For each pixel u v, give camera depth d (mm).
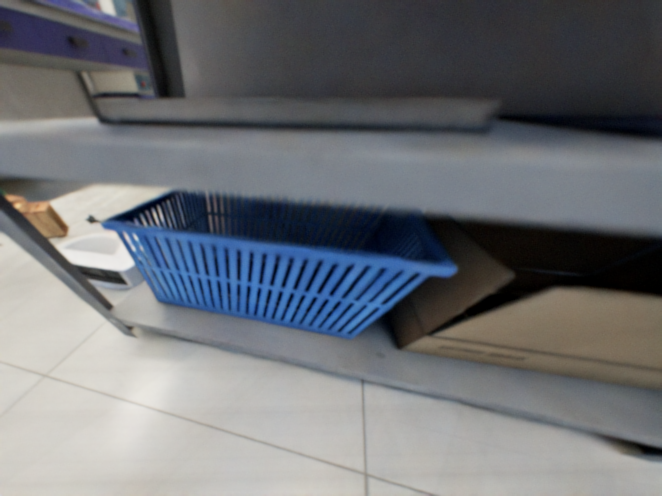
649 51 232
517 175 87
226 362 429
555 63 253
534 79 265
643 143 110
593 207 89
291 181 111
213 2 278
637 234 322
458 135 135
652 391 294
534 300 189
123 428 343
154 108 171
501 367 320
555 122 178
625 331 203
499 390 295
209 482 295
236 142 111
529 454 318
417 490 290
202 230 500
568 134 139
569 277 399
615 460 313
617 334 209
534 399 286
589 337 222
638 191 82
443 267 192
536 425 346
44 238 267
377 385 395
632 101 261
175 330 371
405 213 312
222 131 151
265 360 433
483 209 100
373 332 369
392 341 355
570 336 227
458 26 249
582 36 235
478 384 301
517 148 98
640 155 85
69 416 355
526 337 246
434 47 264
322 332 361
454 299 252
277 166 107
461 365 323
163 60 335
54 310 535
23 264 685
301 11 267
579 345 239
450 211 104
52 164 141
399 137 127
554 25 234
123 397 378
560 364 284
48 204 779
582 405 280
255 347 346
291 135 134
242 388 391
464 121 141
